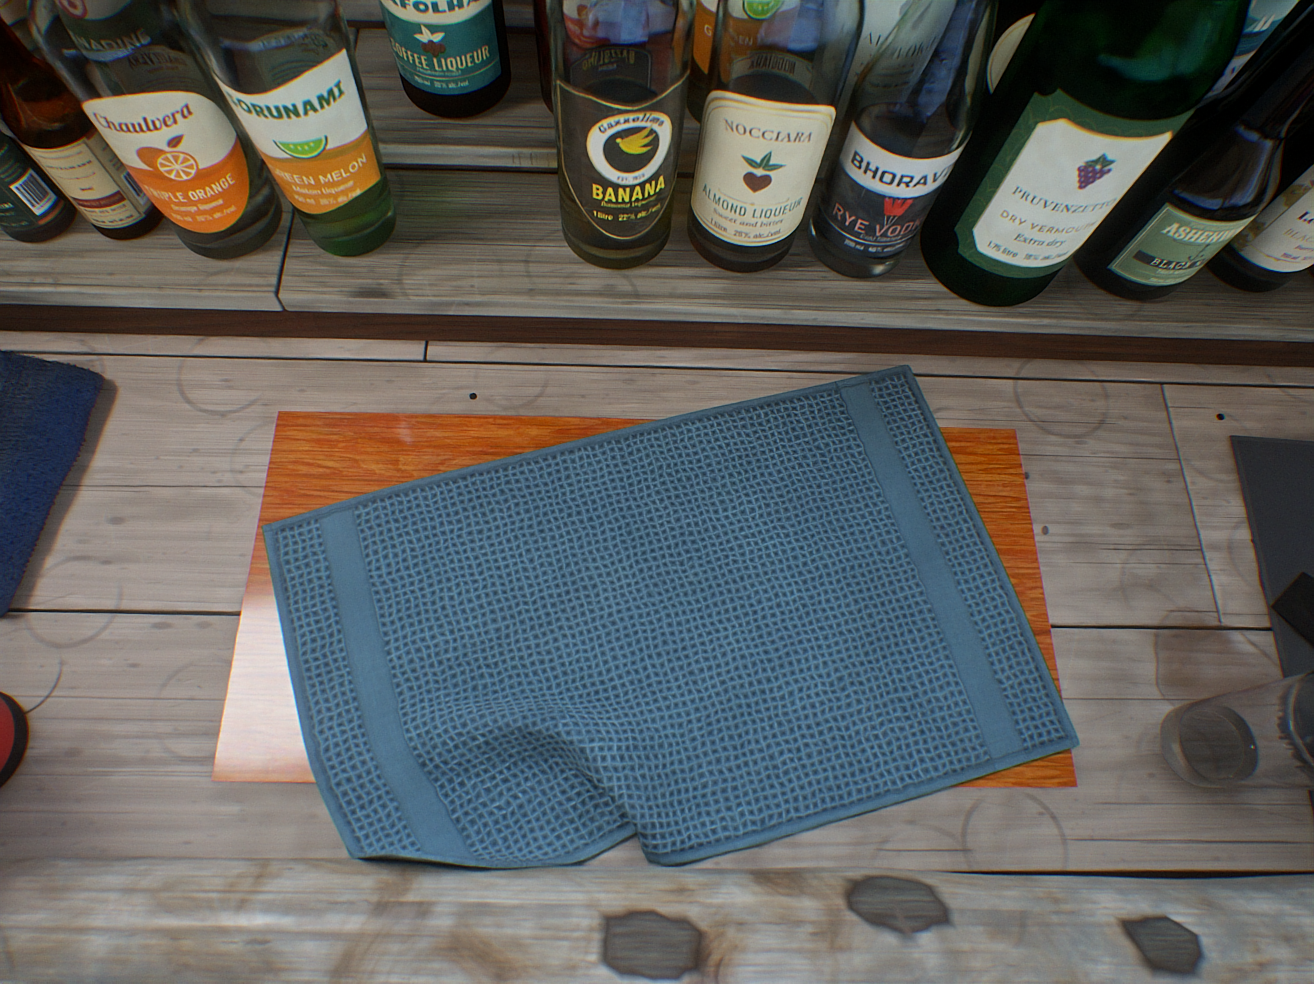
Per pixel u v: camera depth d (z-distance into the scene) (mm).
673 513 605
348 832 519
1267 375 678
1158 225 551
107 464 604
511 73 640
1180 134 524
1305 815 551
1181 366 677
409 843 518
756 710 556
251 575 577
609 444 623
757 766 543
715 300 603
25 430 581
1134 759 559
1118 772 556
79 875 469
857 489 619
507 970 448
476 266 605
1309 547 619
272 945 447
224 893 461
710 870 499
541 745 529
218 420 621
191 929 449
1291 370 680
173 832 517
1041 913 475
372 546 586
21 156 546
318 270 598
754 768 543
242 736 538
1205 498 634
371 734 538
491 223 620
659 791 525
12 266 588
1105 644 588
